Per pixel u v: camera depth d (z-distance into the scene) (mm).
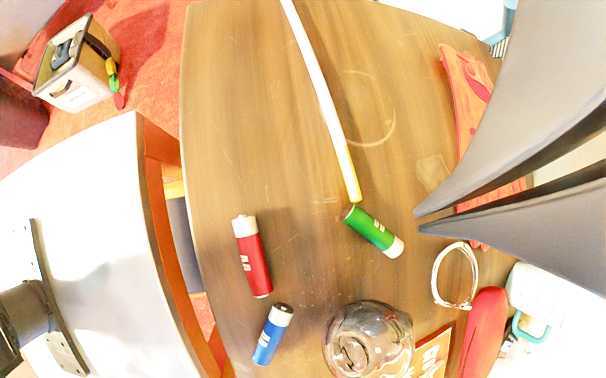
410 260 149
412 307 151
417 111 151
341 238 140
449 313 159
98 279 125
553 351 119
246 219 116
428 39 157
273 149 133
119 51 610
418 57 153
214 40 125
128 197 132
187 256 410
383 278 145
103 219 128
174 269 172
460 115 148
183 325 151
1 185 89
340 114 140
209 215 126
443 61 154
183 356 137
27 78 364
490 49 175
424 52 155
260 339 121
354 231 141
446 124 157
